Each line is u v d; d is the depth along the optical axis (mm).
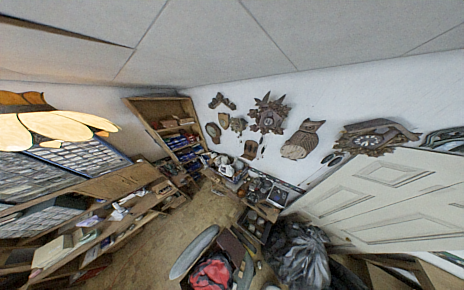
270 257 890
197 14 144
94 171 835
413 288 892
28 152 584
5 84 559
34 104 416
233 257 602
